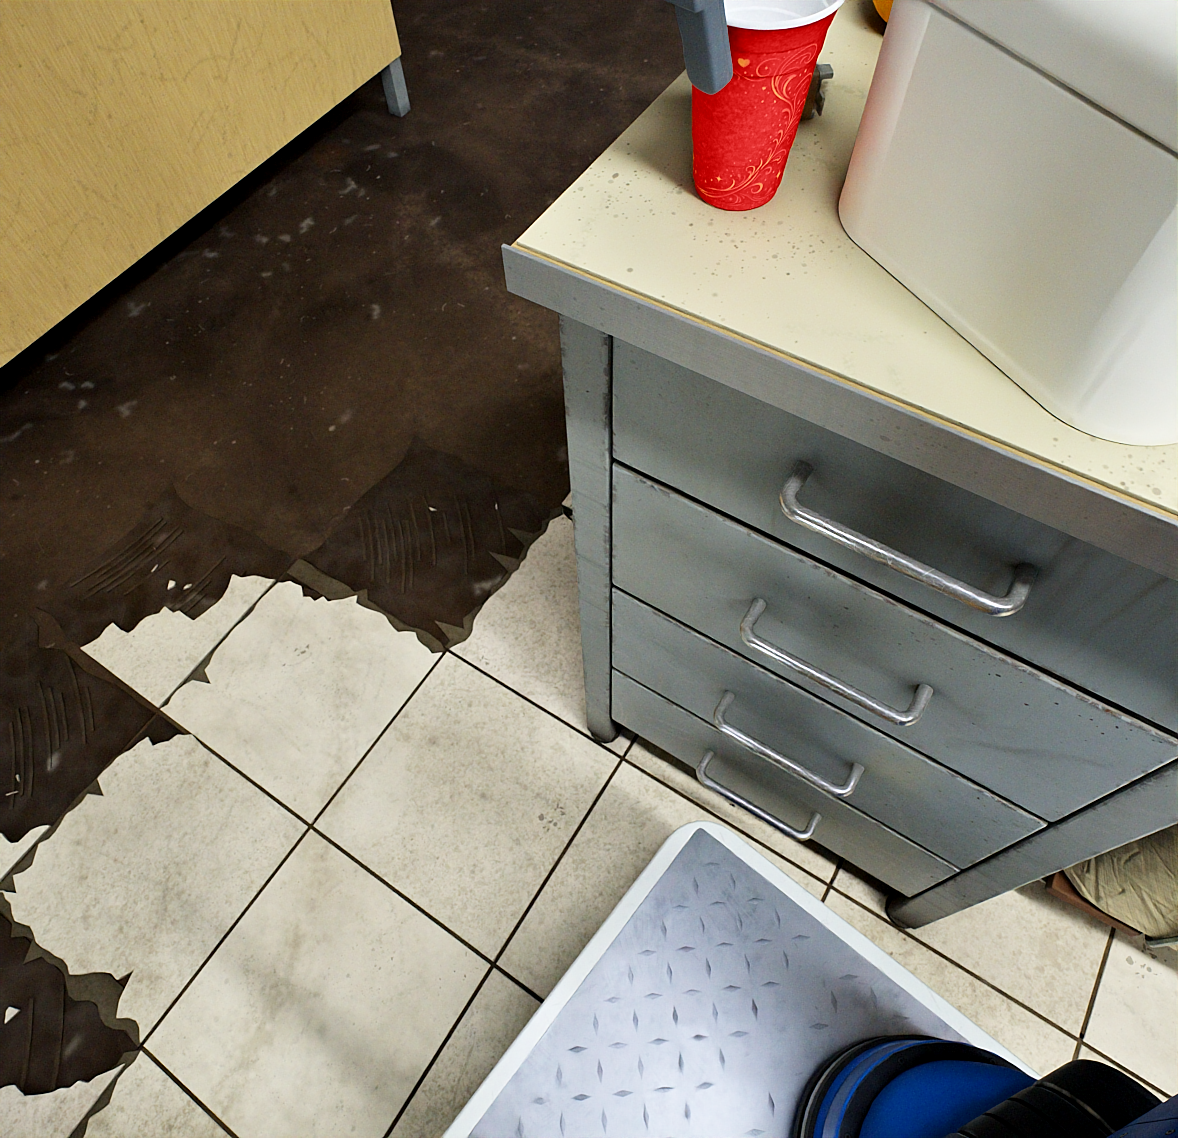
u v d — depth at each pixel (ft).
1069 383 1.236
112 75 4.781
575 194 1.629
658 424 1.892
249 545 4.822
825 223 1.547
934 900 3.146
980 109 1.166
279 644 4.460
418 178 6.484
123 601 4.673
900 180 1.352
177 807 4.034
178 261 6.128
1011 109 1.125
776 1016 2.676
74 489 5.081
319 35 5.839
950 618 1.813
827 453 1.645
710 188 1.553
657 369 1.749
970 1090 1.930
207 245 6.204
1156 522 1.198
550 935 3.655
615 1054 2.646
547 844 3.855
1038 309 1.226
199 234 6.275
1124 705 1.701
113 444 5.249
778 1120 2.535
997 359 1.336
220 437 5.230
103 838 3.975
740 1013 2.686
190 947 3.705
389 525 4.842
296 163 6.672
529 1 7.784
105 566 4.800
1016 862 2.515
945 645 1.897
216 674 4.388
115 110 4.884
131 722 4.295
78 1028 3.582
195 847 3.931
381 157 6.650
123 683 4.417
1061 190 1.112
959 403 1.312
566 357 1.900
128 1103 3.413
